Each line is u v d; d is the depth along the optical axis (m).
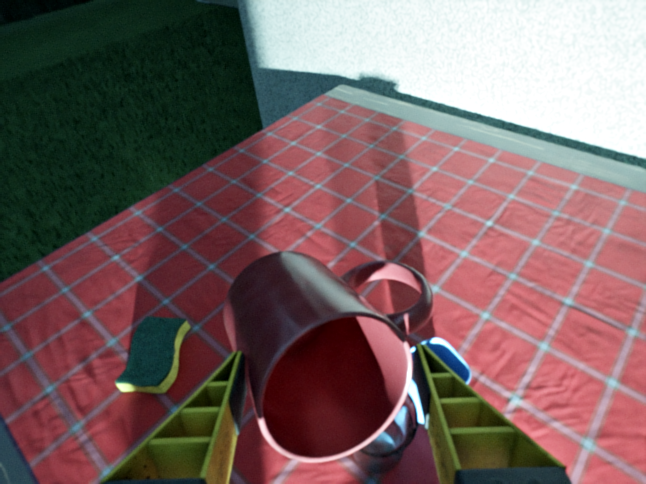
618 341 0.558
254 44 1.482
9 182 2.450
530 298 0.619
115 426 0.528
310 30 1.268
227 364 0.194
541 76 0.902
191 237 0.778
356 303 0.196
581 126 0.905
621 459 0.457
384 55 1.140
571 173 0.827
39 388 0.575
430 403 0.173
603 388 0.514
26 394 0.570
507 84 0.960
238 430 0.184
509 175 0.838
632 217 0.724
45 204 2.277
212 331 0.621
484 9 0.902
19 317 0.671
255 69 1.560
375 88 1.227
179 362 0.587
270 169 0.923
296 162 0.935
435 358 0.188
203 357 0.590
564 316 0.592
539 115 0.952
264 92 1.604
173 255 0.747
